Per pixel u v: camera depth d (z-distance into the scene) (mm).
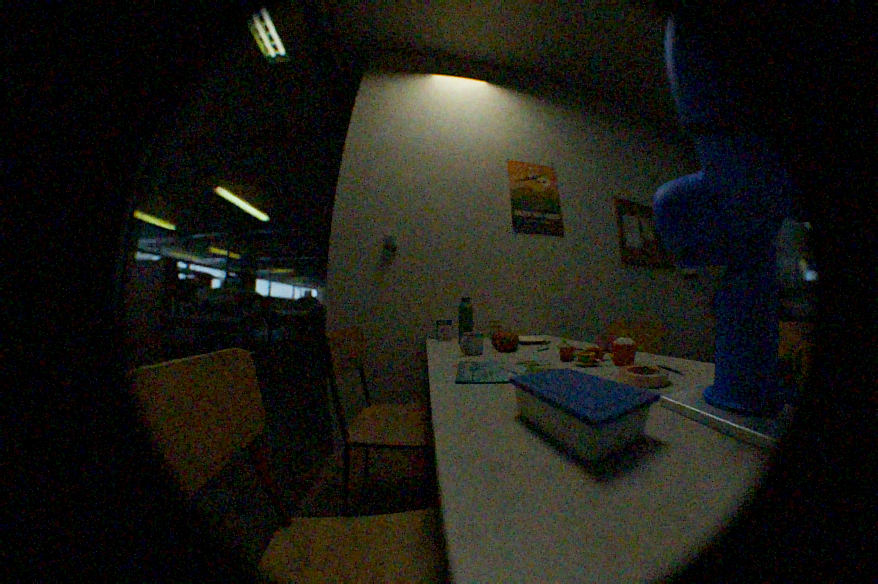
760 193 116
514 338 895
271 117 1831
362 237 1298
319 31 977
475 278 1414
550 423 253
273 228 5135
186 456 146
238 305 1986
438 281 1370
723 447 158
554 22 1110
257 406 315
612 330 1226
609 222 1663
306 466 965
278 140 2213
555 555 100
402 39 1293
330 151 2653
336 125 2192
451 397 413
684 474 143
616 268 1644
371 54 1374
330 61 1252
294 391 2026
